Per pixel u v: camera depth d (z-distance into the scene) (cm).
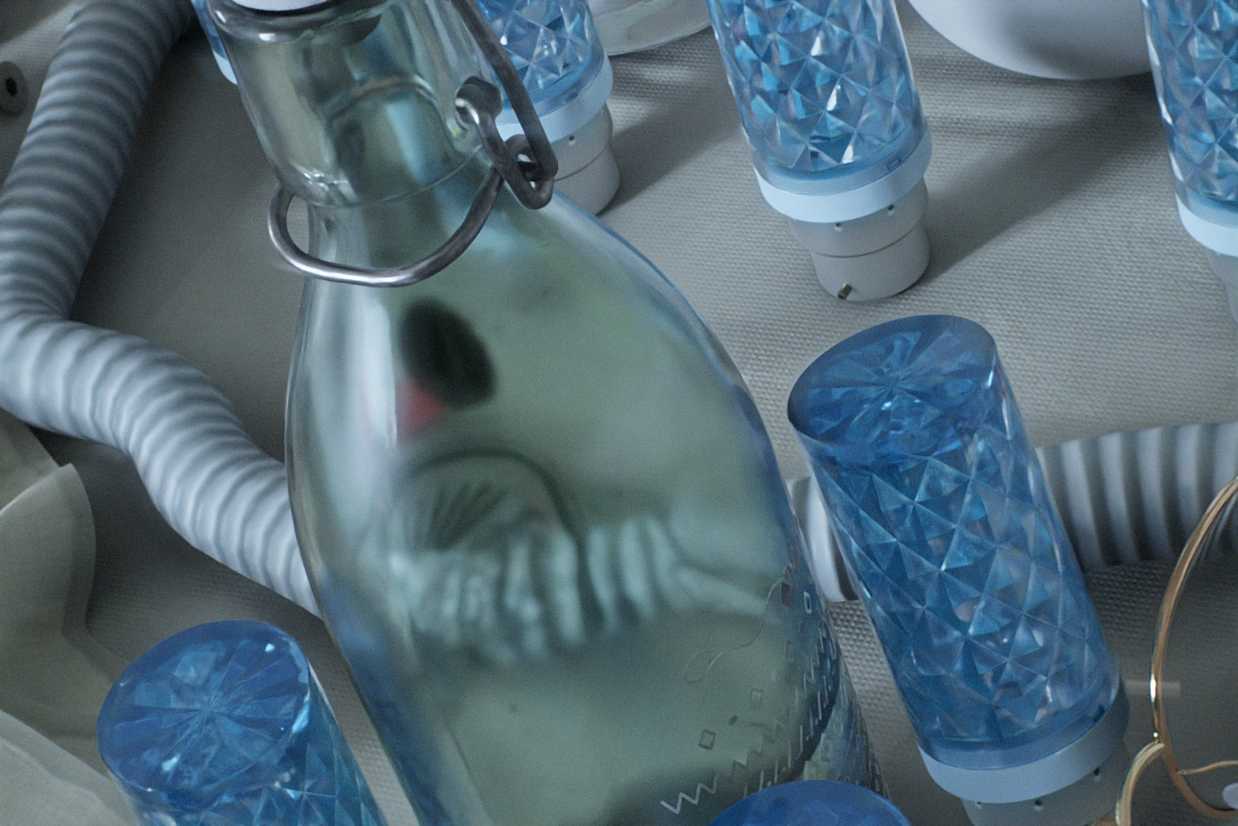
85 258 71.0
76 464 68.0
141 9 75.3
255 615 63.6
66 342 66.9
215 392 65.3
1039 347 62.9
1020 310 63.7
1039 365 62.6
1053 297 63.7
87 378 66.2
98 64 73.8
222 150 74.4
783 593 47.8
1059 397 61.9
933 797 56.1
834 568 58.0
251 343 69.1
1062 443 58.1
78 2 79.8
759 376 64.4
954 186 66.9
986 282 64.5
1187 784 51.6
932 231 66.1
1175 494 56.6
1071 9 64.7
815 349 64.5
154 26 75.4
